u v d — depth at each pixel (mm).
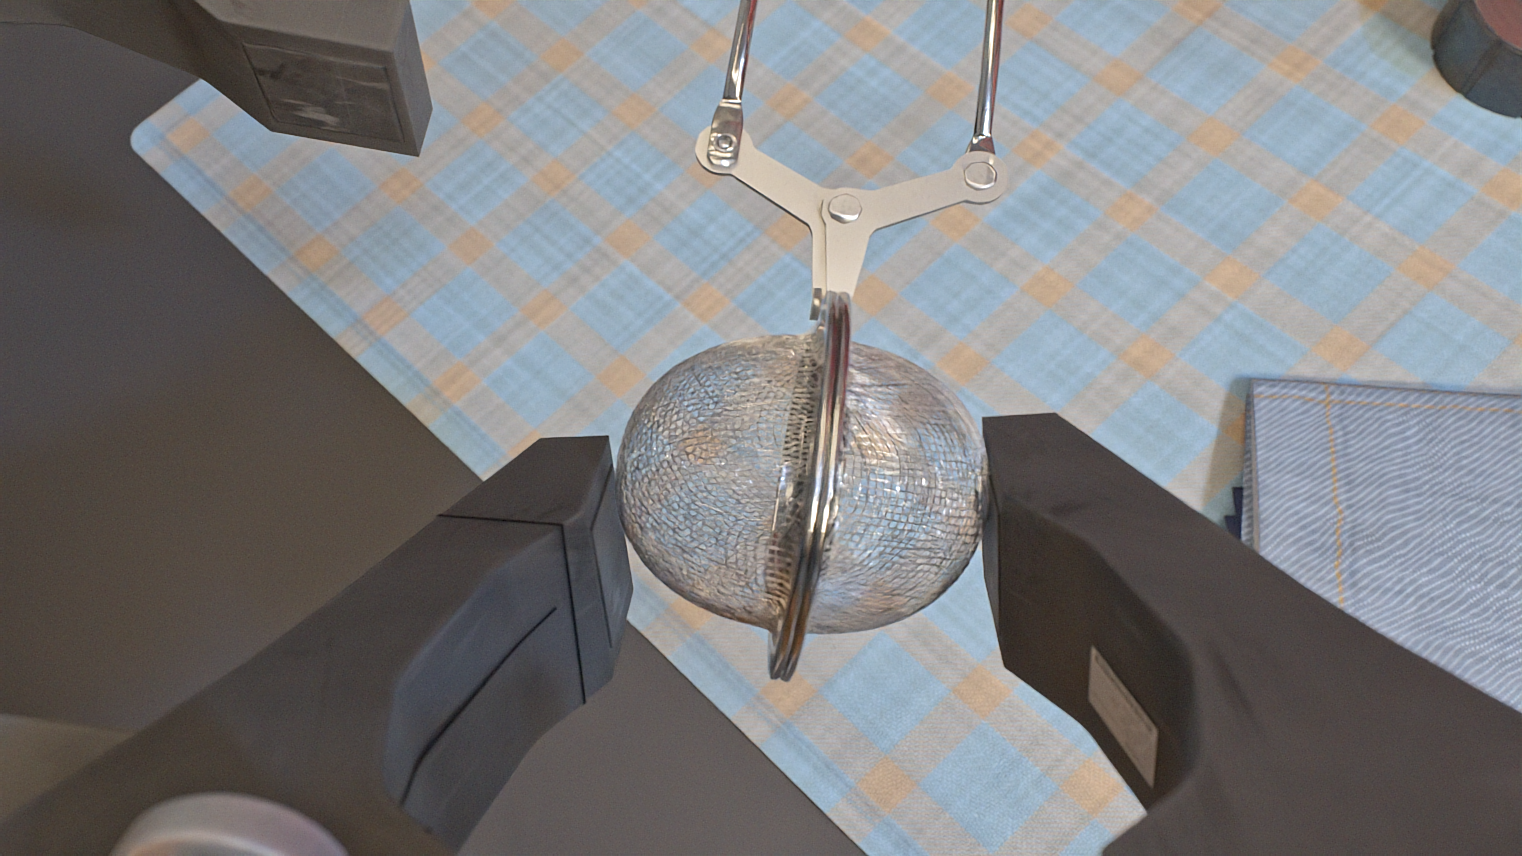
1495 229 342
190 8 161
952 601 324
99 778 110
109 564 362
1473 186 347
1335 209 350
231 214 397
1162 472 329
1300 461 315
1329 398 323
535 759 326
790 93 387
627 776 322
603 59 401
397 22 160
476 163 393
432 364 369
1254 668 110
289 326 383
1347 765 99
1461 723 102
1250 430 325
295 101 172
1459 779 97
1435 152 352
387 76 164
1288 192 353
